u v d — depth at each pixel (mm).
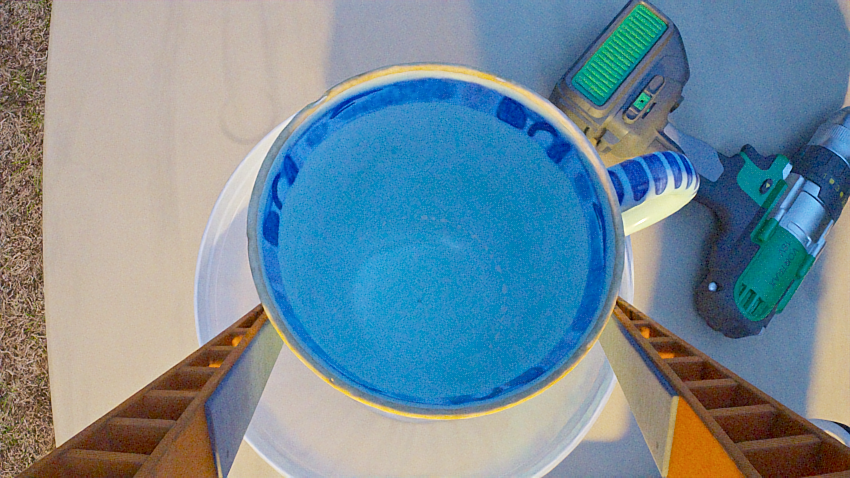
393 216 192
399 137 162
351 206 179
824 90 504
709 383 97
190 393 98
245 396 114
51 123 503
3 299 1224
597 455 460
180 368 108
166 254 485
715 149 495
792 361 468
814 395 464
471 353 183
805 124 499
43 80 1297
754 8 516
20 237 1244
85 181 495
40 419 1185
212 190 492
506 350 174
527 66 507
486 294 190
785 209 437
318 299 174
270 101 503
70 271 483
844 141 444
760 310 421
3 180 1262
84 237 487
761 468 78
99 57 512
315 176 151
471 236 193
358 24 513
